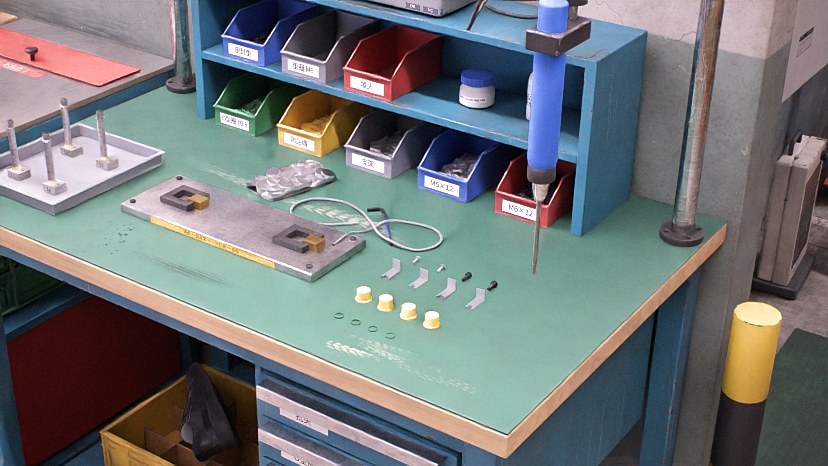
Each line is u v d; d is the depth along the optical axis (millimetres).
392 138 2326
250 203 2114
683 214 2031
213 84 2448
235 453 2602
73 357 2736
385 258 1988
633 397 2233
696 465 2361
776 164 3450
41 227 2058
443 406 1646
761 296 3601
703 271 2192
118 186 2195
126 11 2769
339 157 2316
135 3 2744
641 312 1888
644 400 2372
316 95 2414
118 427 2569
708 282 2195
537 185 1552
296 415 1883
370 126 2313
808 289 3640
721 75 2034
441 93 2224
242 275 1933
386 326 1814
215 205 2105
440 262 1980
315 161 2260
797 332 3424
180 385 2700
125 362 2883
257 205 2108
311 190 2195
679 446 2366
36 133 2429
